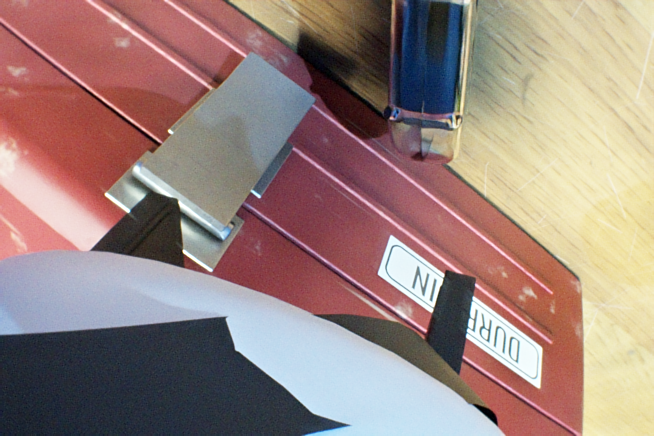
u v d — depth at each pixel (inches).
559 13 8.34
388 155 9.57
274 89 7.77
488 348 8.15
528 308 9.44
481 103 9.77
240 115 7.31
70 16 7.20
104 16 7.62
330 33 9.76
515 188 10.62
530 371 8.42
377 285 7.63
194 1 9.13
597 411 14.00
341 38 9.76
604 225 10.50
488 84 9.51
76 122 6.27
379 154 9.43
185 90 7.70
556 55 8.80
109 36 7.44
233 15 9.54
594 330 12.23
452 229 9.46
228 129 7.05
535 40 8.76
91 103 6.57
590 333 12.32
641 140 9.18
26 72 6.20
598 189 10.07
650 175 9.52
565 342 9.53
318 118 9.12
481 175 10.67
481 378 7.72
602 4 7.98
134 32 7.75
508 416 7.57
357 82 10.22
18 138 5.69
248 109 7.46
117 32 7.58
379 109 10.43
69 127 6.17
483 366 7.89
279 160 7.91
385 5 9.16
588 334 12.35
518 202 10.79
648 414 13.58
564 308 10.18
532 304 9.59
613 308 11.68
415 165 9.96
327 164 8.47
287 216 7.42
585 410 14.09
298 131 8.61
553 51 8.78
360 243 7.93
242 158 6.91
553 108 9.40
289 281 6.80
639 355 12.31
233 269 6.43
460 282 2.67
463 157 10.55
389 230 8.47
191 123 6.76
